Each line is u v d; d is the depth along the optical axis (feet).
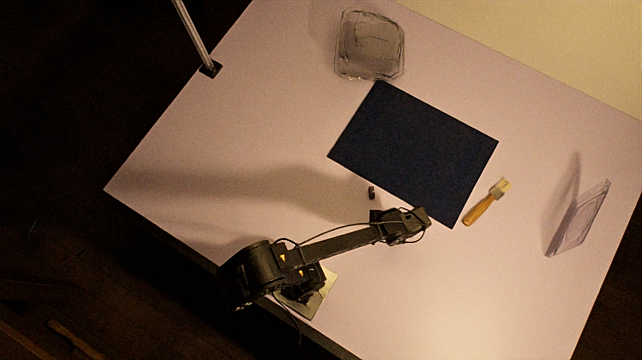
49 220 7.046
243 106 4.968
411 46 5.154
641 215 6.860
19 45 8.047
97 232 6.972
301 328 4.253
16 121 7.588
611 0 3.825
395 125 4.842
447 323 4.227
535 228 4.482
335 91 4.999
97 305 6.634
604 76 4.566
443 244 4.454
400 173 4.675
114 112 7.597
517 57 5.012
